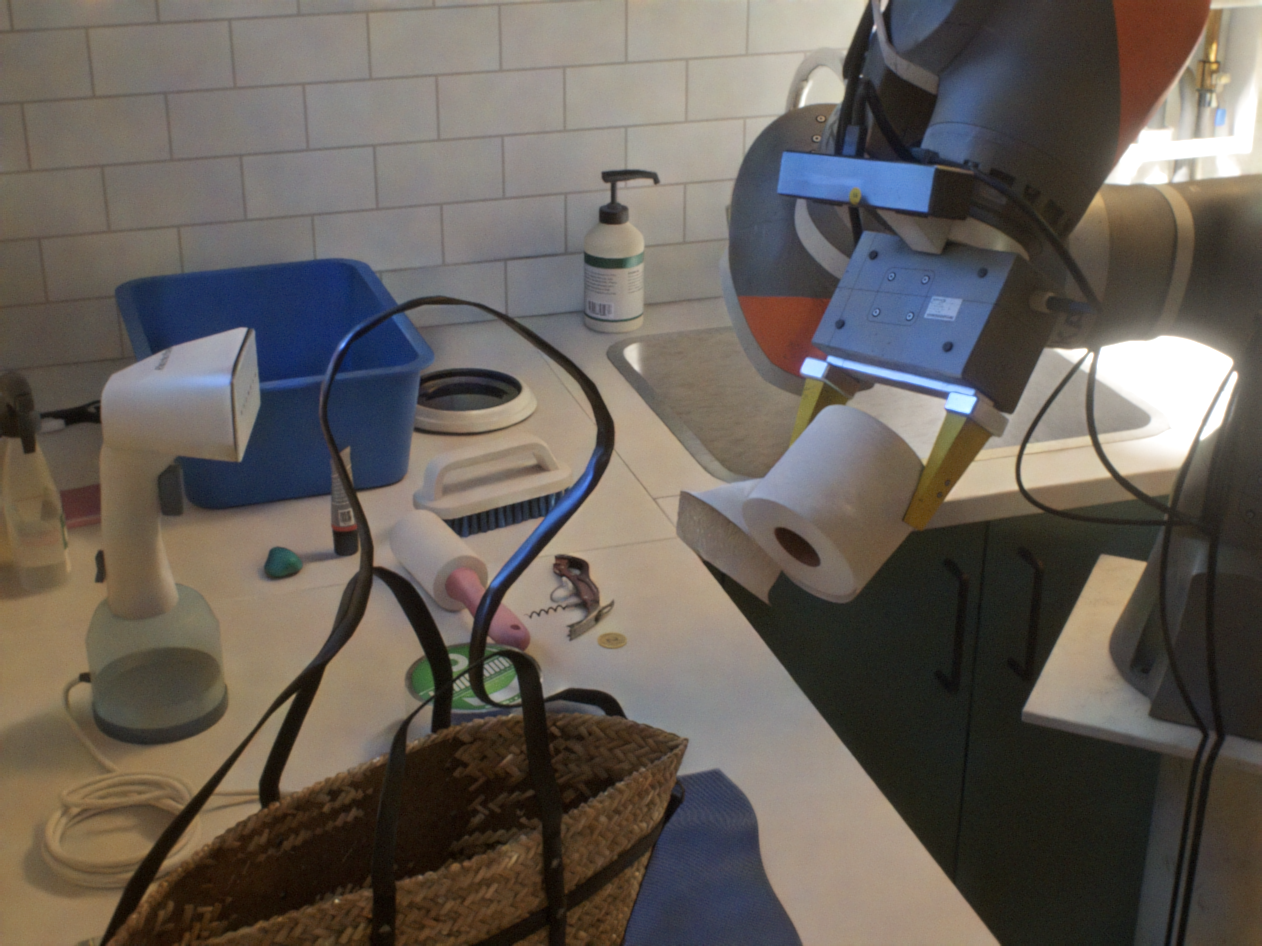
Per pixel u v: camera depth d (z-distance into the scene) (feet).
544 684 4.883
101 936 3.882
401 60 6.890
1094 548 6.293
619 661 4.993
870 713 6.277
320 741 4.630
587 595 5.266
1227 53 7.939
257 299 6.667
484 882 3.081
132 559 4.509
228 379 4.232
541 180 7.241
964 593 6.026
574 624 5.114
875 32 3.750
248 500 5.836
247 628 5.147
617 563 5.513
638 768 3.526
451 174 7.121
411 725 4.570
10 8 6.404
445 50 6.925
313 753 4.580
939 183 3.199
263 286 6.661
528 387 6.661
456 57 6.948
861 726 6.288
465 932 3.093
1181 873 5.170
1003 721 6.472
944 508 5.936
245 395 4.378
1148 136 7.848
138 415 4.287
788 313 4.534
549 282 7.420
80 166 6.685
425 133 7.026
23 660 4.982
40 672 4.926
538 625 5.170
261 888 3.230
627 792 3.304
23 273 6.773
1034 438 7.336
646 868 3.552
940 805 6.536
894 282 3.545
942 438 3.362
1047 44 3.392
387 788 2.937
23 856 4.191
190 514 5.802
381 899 2.959
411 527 5.369
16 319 6.830
